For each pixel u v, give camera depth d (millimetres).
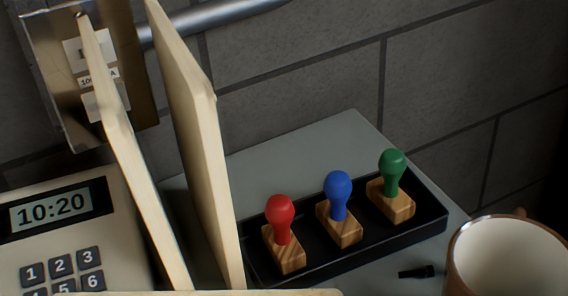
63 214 481
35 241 468
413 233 510
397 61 702
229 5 529
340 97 691
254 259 518
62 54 444
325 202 533
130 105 496
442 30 709
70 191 493
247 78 611
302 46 622
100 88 359
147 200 374
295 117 674
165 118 591
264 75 620
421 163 841
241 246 504
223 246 436
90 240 470
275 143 637
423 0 667
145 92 496
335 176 491
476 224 414
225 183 402
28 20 418
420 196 556
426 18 685
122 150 344
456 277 379
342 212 511
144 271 459
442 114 801
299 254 491
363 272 504
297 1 587
